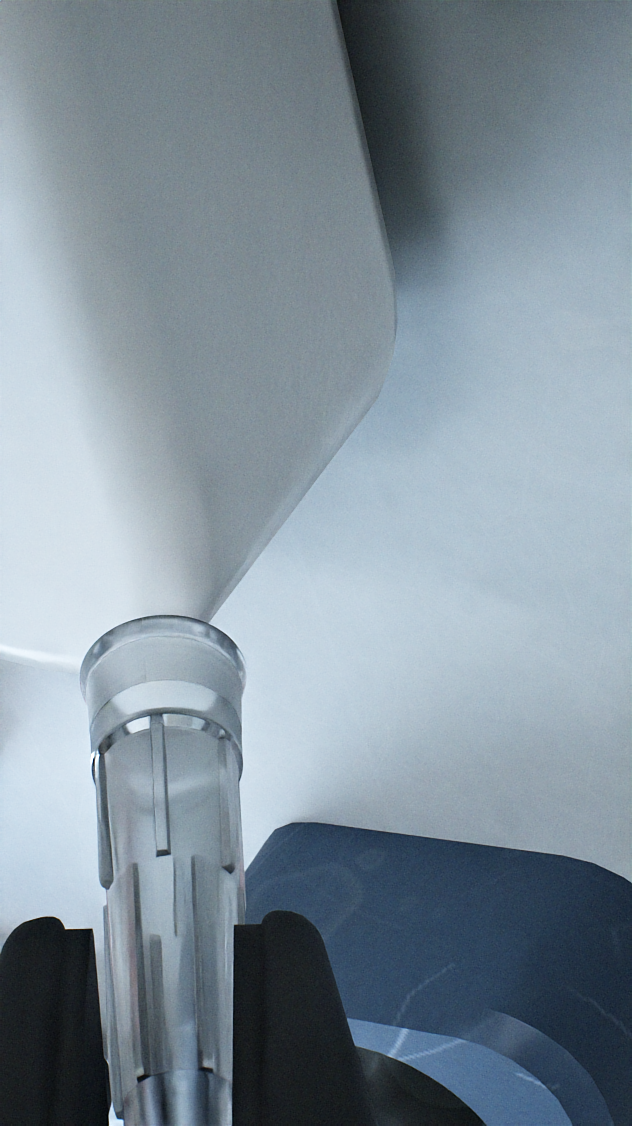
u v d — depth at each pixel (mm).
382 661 304
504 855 315
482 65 242
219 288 223
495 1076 299
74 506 227
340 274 240
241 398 229
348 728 316
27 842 367
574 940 303
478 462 276
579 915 305
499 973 300
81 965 99
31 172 205
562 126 242
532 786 306
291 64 227
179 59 212
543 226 251
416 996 302
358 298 244
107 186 208
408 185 256
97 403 218
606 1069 298
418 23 243
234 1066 94
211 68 216
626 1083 302
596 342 257
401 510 286
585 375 261
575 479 271
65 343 215
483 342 264
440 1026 299
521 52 239
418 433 277
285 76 226
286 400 236
